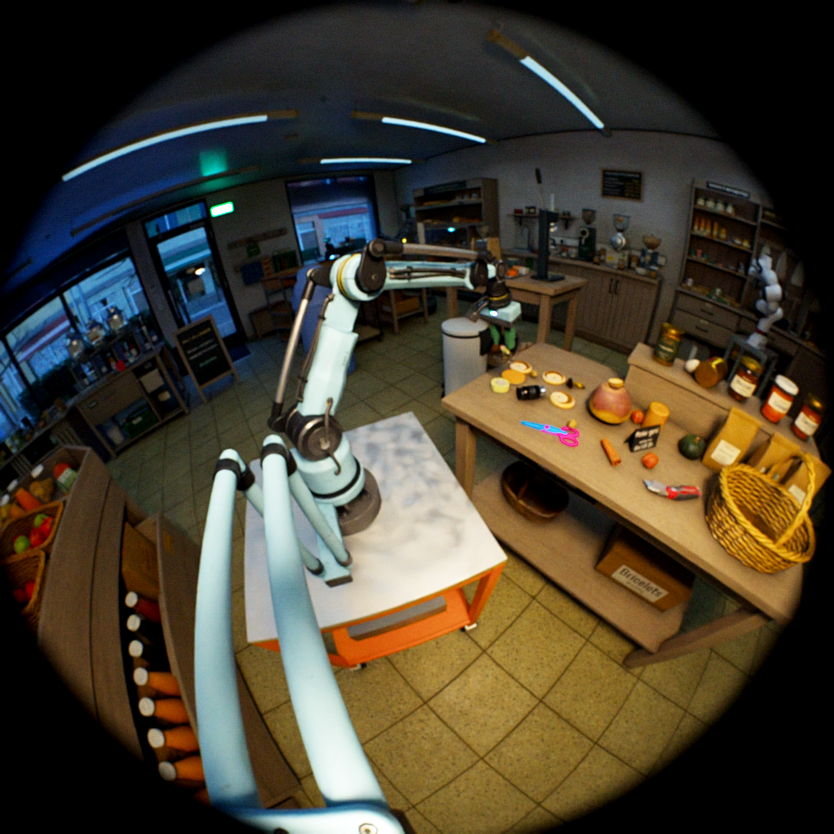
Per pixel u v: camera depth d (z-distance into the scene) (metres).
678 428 0.585
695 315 1.891
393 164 3.673
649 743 0.348
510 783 0.402
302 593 0.102
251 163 2.170
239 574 1.152
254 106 1.056
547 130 1.924
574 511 1.002
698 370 0.502
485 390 0.827
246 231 3.281
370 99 1.366
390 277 0.381
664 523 0.399
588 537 0.899
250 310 3.960
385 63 0.879
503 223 3.285
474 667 0.783
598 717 0.512
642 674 0.575
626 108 0.985
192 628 0.665
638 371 0.644
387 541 0.496
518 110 1.546
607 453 0.557
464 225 3.422
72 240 1.413
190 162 1.503
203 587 0.100
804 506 0.154
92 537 0.509
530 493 1.104
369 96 1.313
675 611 0.571
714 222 1.222
